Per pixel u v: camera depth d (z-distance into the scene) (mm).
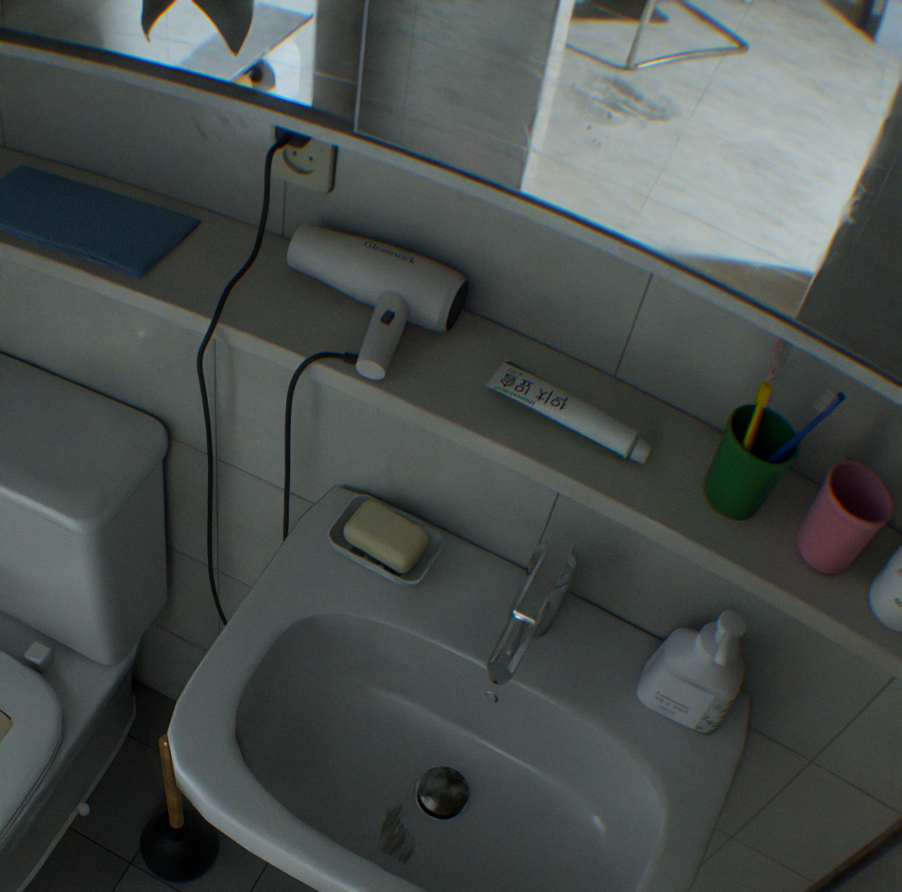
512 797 1237
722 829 1416
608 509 1053
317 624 1208
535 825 1222
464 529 1225
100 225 1197
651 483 1051
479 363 1115
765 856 1407
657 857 1072
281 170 1103
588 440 1072
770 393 868
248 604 1195
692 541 1021
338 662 1263
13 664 1588
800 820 1296
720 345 996
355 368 1109
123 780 1996
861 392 932
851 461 946
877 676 1020
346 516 1231
